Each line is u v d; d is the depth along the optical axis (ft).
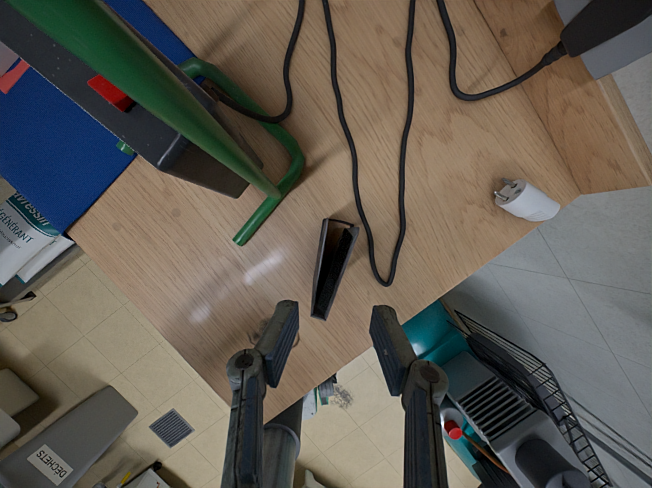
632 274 1.010
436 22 0.828
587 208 0.993
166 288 0.912
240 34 0.808
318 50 0.824
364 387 4.249
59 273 3.756
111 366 3.997
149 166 0.851
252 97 0.835
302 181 0.881
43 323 3.851
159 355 4.007
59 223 0.843
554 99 0.808
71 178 0.838
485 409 1.765
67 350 3.928
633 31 0.528
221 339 0.949
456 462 4.543
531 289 1.676
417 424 0.232
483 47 0.846
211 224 0.888
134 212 0.870
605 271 1.107
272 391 0.989
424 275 0.950
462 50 0.844
